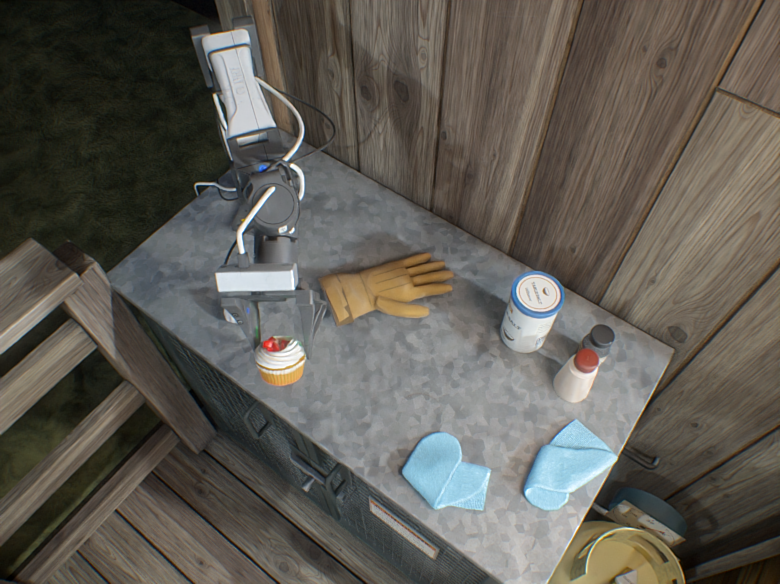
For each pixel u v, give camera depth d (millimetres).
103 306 1180
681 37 698
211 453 1857
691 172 817
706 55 695
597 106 837
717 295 939
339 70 1126
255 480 1813
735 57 678
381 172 1271
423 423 1012
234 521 1749
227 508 1768
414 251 1202
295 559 1693
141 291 1154
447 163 1121
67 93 2777
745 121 720
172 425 1637
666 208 885
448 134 1064
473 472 952
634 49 745
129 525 1743
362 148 1252
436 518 930
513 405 1029
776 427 1074
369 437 999
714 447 1222
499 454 983
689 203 854
